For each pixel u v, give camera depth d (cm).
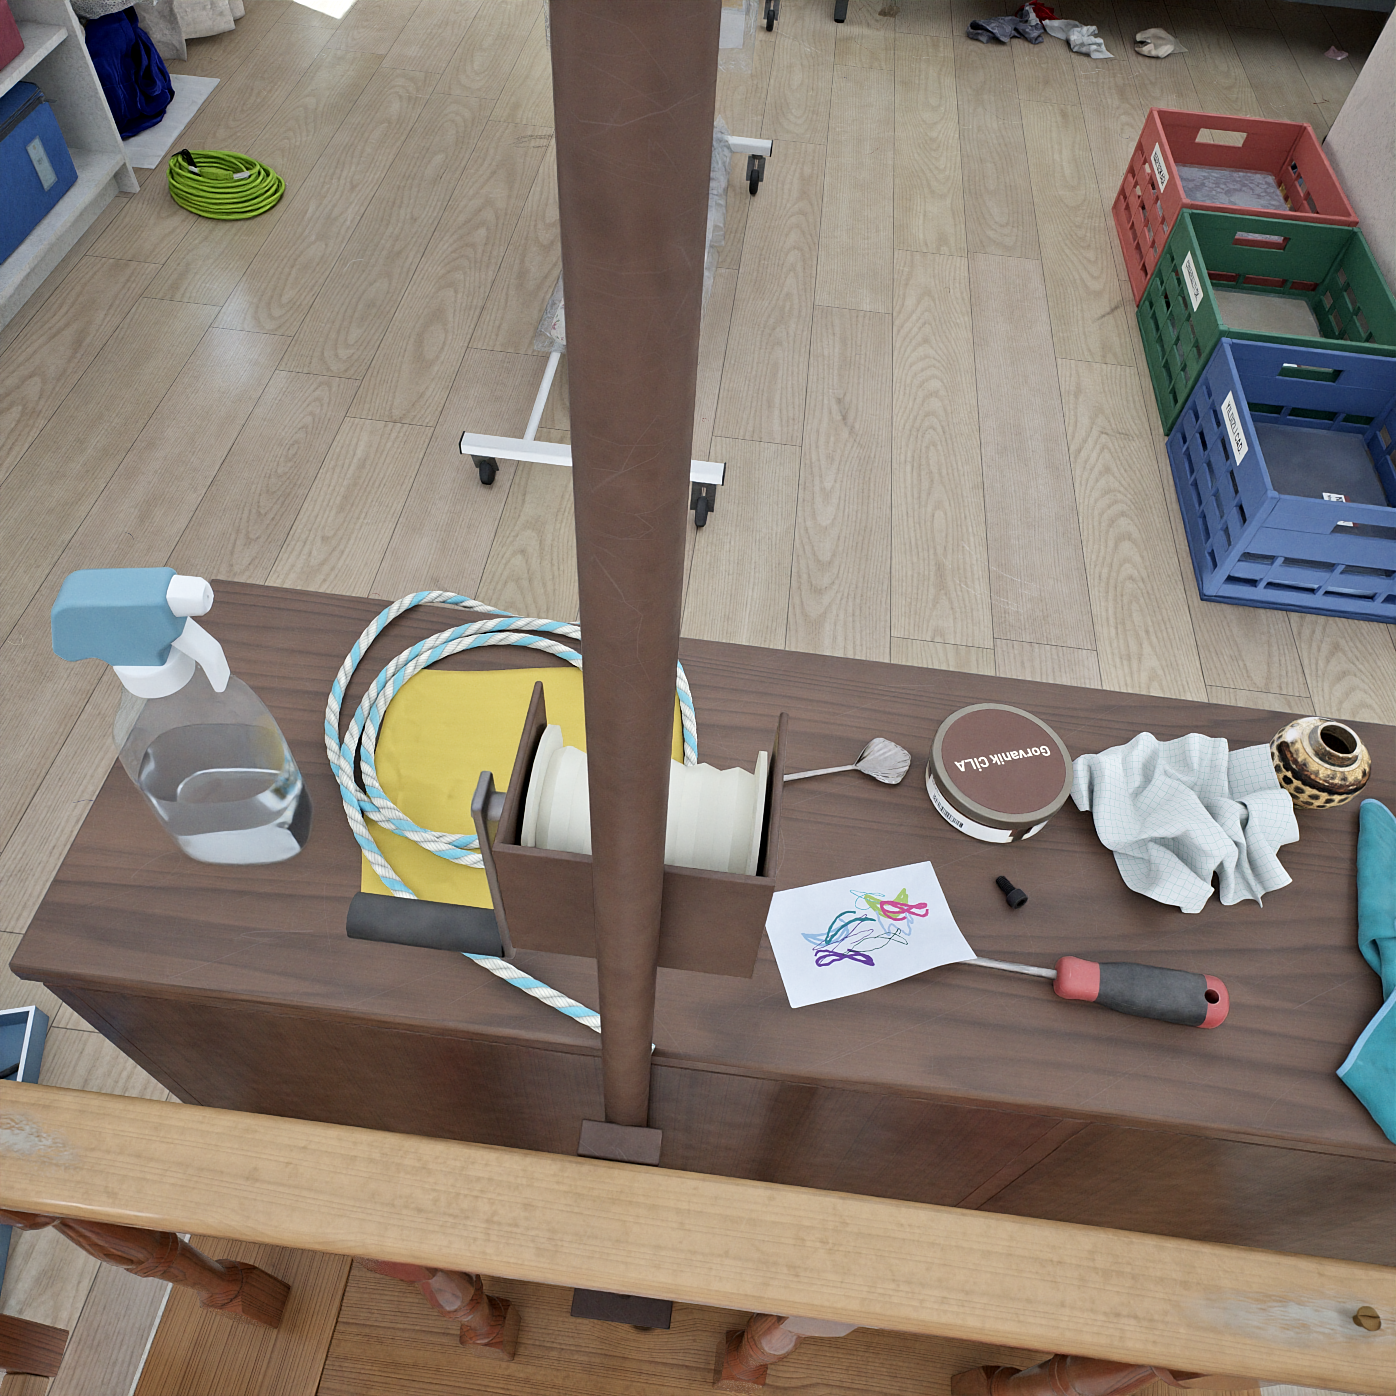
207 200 257.7
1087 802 75.7
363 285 247.9
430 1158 61.2
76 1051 142.5
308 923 68.8
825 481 217.4
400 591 193.4
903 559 205.6
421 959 67.8
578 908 46.5
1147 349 249.0
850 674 83.5
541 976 67.6
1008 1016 67.8
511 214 269.4
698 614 194.3
